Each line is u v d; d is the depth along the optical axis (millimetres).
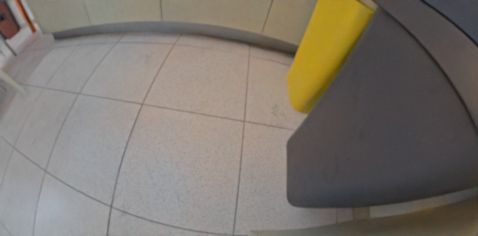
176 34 684
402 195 101
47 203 232
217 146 455
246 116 519
